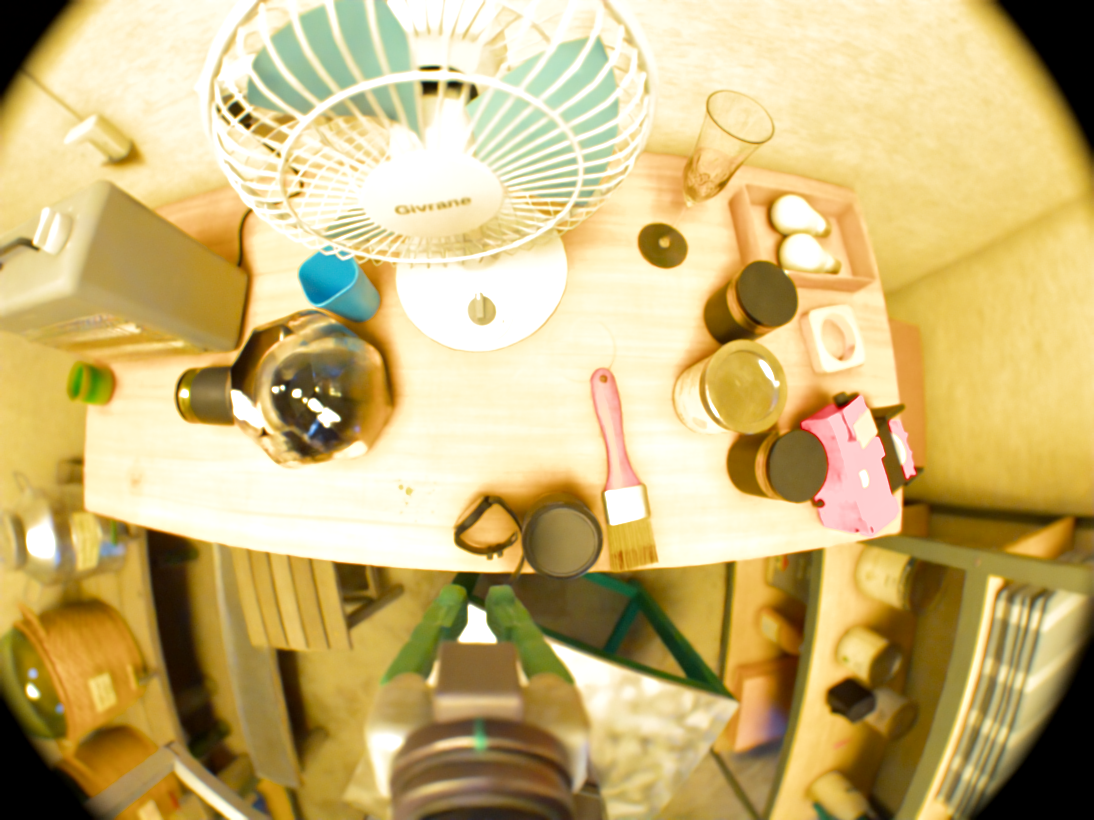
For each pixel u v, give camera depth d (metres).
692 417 0.414
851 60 0.278
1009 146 0.282
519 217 0.464
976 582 0.345
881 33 0.228
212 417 0.395
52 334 0.271
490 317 0.430
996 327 0.550
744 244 0.466
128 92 0.266
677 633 0.821
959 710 0.298
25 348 0.593
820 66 0.301
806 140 0.428
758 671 1.046
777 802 0.641
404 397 0.459
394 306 0.473
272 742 0.897
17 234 0.208
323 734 1.138
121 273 0.256
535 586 1.266
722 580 1.262
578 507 0.348
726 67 0.338
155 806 0.446
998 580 0.323
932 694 0.578
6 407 0.533
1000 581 0.322
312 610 0.827
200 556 0.988
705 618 1.245
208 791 0.231
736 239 0.486
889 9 0.197
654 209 0.491
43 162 0.292
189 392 0.385
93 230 0.215
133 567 0.668
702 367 0.383
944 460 0.712
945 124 0.308
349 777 1.144
